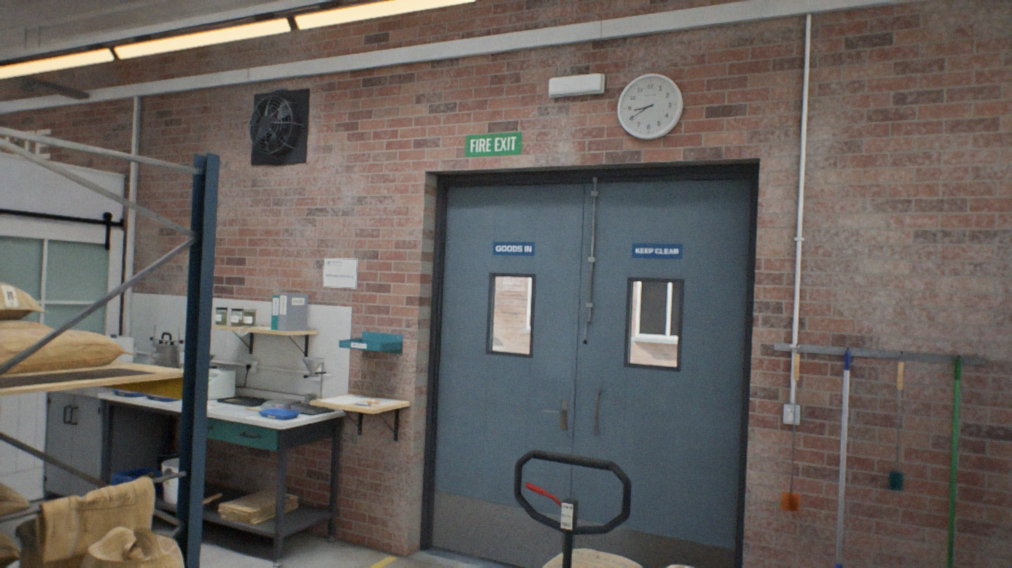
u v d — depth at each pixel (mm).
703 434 3990
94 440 5151
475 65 4490
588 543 4274
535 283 4476
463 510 4665
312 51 5098
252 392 5235
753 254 3850
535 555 4427
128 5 5232
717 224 3988
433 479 4762
